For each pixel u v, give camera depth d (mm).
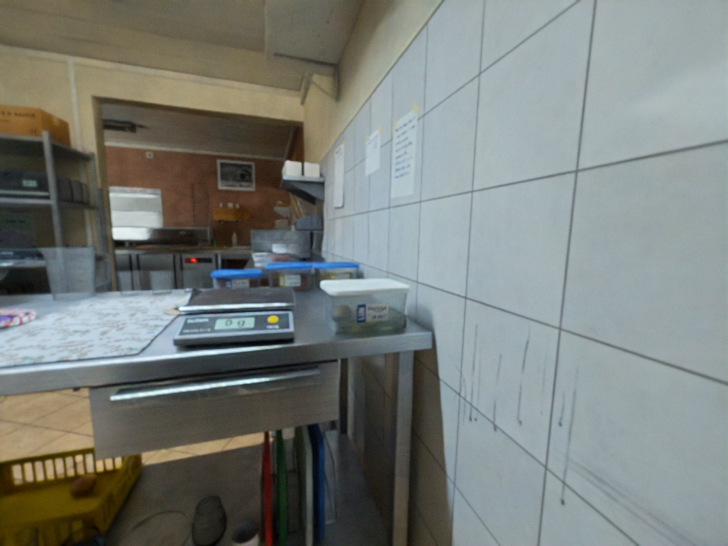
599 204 352
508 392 493
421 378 773
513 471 487
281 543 825
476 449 573
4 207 2329
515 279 473
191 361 553
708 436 270
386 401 1009
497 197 505
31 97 2293
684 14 279
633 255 321
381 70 986
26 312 771
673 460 294
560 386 405
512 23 467
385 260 986
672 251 290
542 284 427
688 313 281
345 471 1151
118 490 977
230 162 5056
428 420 744
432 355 718
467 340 590
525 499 466
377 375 1087
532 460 451
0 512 959
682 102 281
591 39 356
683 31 280
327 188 1864
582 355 375
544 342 426
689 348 281
